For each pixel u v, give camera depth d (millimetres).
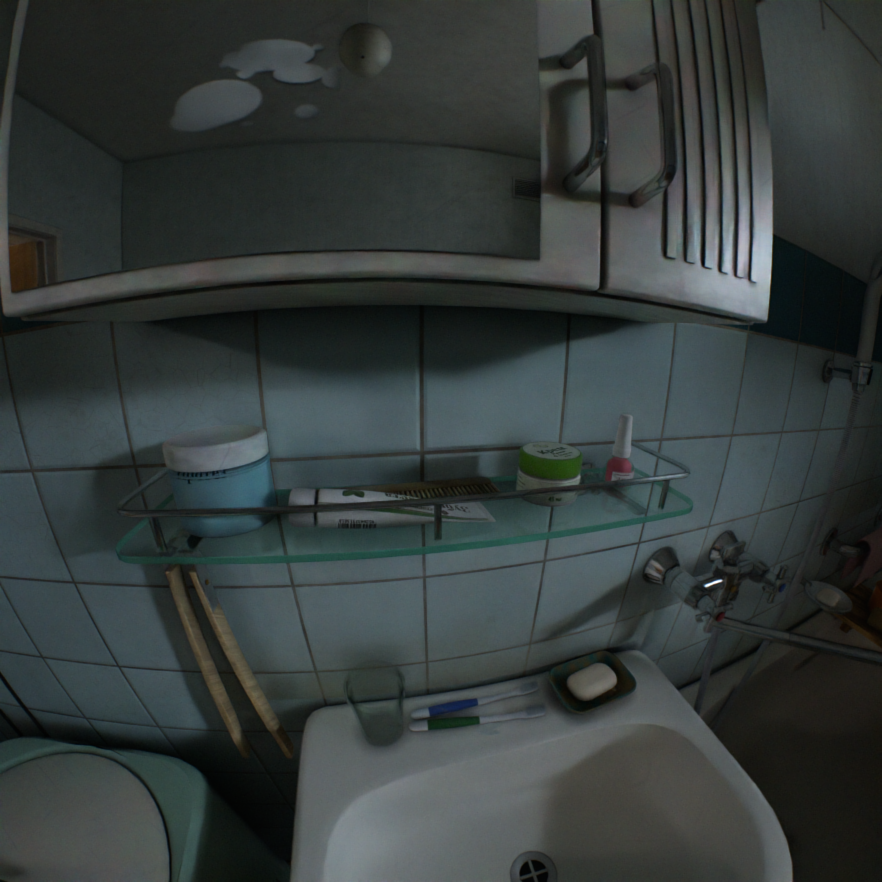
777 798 571
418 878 286
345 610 389
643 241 182
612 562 453
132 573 322
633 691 437
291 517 235
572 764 402
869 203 388
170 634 353
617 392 378
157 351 271
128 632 340
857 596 756
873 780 500
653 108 157
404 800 343
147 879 194
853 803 472
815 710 777
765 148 176
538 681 473
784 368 432
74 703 353
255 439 238
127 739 392
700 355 389
